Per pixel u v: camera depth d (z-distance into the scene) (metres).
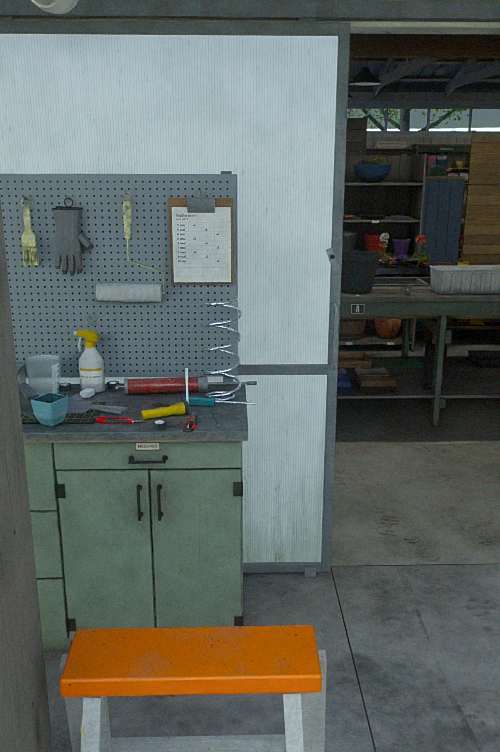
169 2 2.498
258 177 2.699
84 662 1.189
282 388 2.937
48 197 2.608
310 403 2.959
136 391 2.678
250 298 2.828
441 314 4.688
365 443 4.627
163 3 2.498
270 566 3.146
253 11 2.513
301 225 2.754
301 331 2.872
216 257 2.645
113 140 2.648
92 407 2.521
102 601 2.539
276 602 2.968
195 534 2.474
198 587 2.534
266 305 2.838
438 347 4.776
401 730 2.305
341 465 4.295
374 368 5.189
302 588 3.065
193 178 2.604
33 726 1.220
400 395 4.870
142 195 2.616
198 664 1.185
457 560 3.281
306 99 2.626
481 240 7.044
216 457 2.396
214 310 2.743
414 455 4.441
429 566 3.233
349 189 6.786
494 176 6.875
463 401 5.431
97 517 2.446
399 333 7.112
